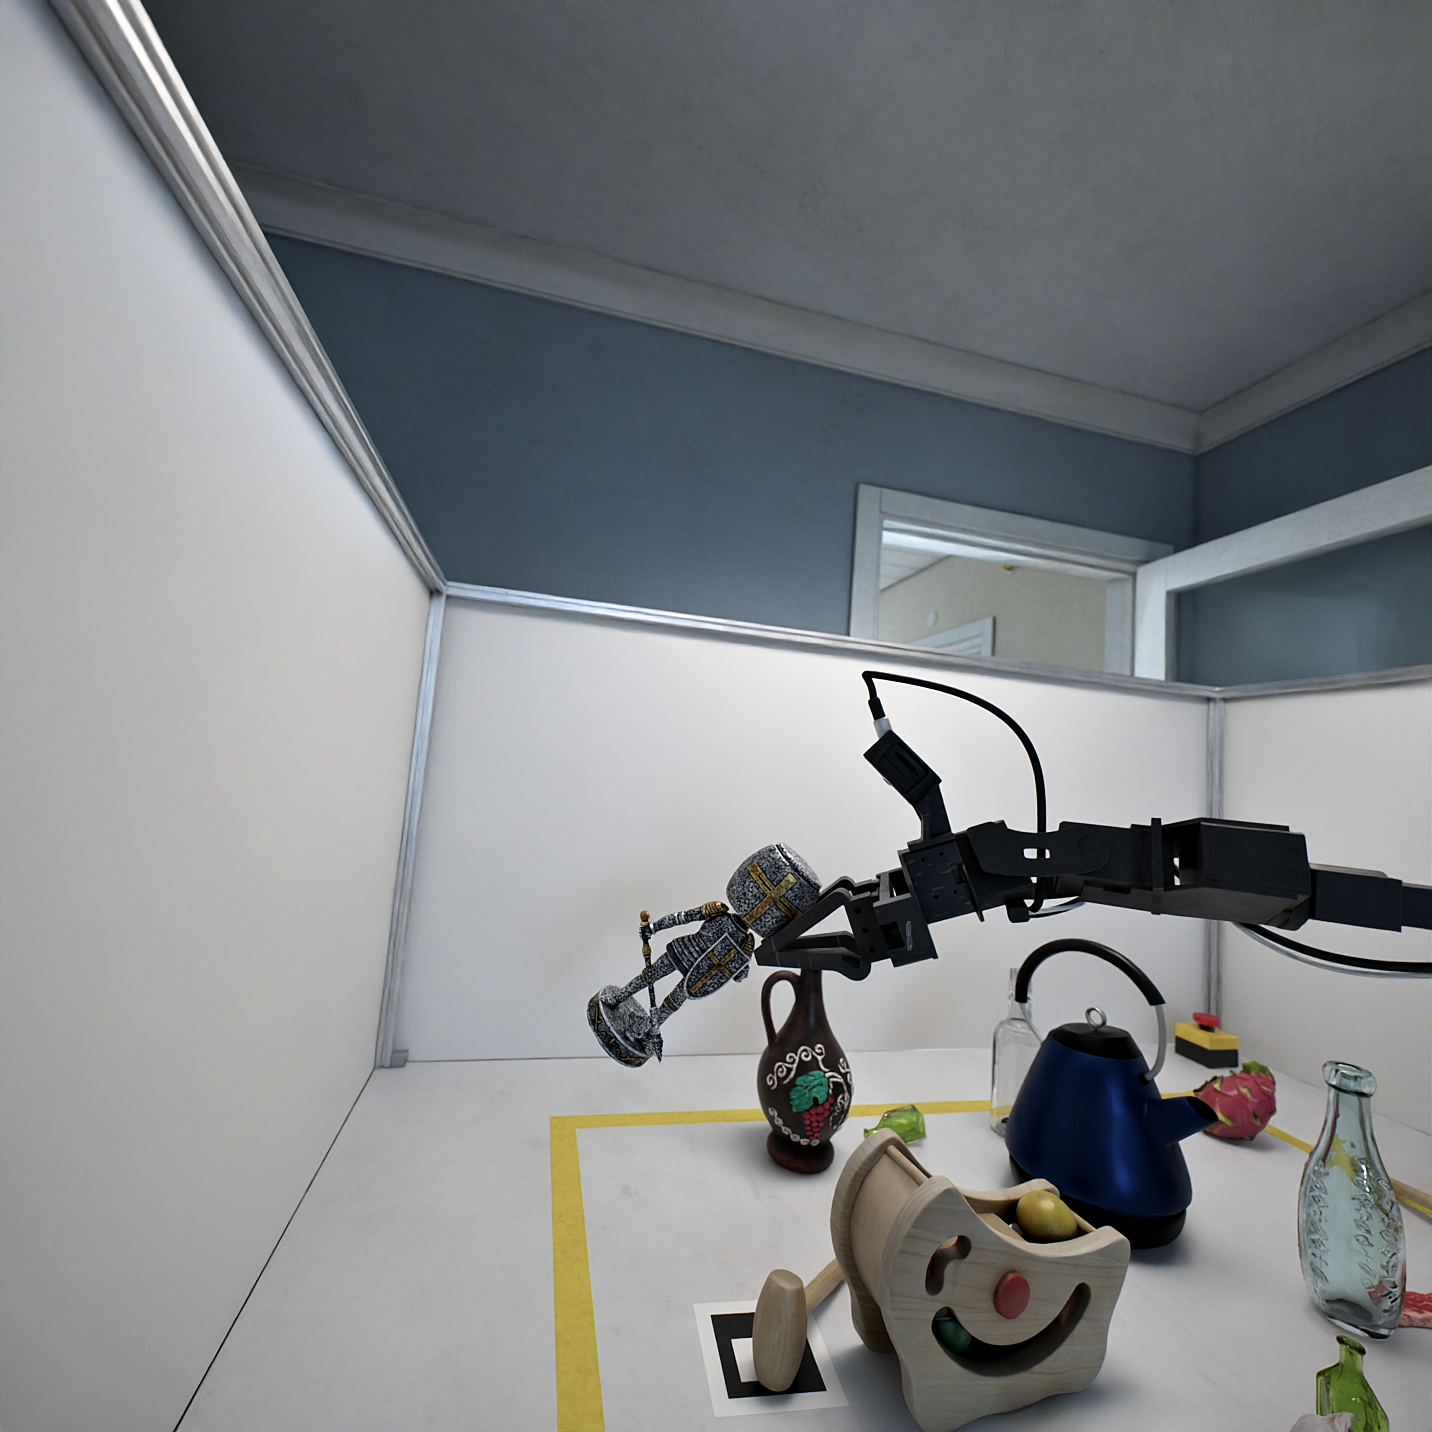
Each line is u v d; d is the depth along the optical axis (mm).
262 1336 499
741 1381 493
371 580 674
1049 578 2671
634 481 1646
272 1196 567
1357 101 1112
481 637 1026
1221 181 1271
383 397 1517
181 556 335
